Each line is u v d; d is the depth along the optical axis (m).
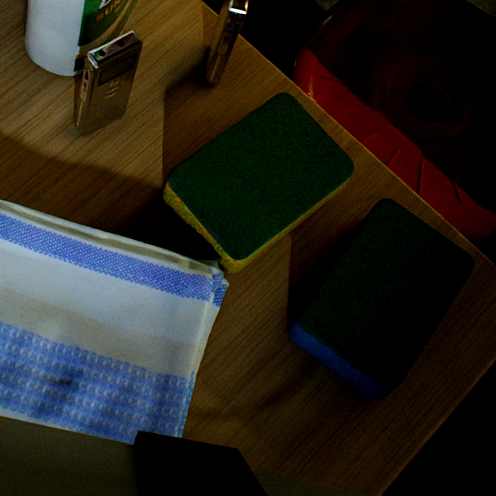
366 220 0.665
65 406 0.612
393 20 1.260
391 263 0.654
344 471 0.627
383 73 1.224
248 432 0.632
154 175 0.700
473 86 1.228
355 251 0.655
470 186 1.172
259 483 0.073
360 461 0.630
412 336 0.634
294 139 0.685
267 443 0.630
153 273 0.647
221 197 0.663
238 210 0.660
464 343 0.669
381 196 0.709
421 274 0.653
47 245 0.649
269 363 0.652
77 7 0.650
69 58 0.700
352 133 1.187
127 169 0.700
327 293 0.641
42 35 0.688
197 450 0.080
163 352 0.629
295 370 0.651
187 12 0.758
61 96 0.719
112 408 0.613
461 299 0.682
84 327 0.636
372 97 1.209
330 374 0.652
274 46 1.767
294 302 0.671
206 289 0.642
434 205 1.158
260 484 0.076
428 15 1.268
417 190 1.164
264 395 0.643
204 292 0.642
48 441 0.077
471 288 0.686
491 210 1.159
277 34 1.778
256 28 1.779
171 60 0.739
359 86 1.214
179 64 0.739
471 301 0.682
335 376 0.652
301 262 0.683
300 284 0.676
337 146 0.686
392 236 0.662
